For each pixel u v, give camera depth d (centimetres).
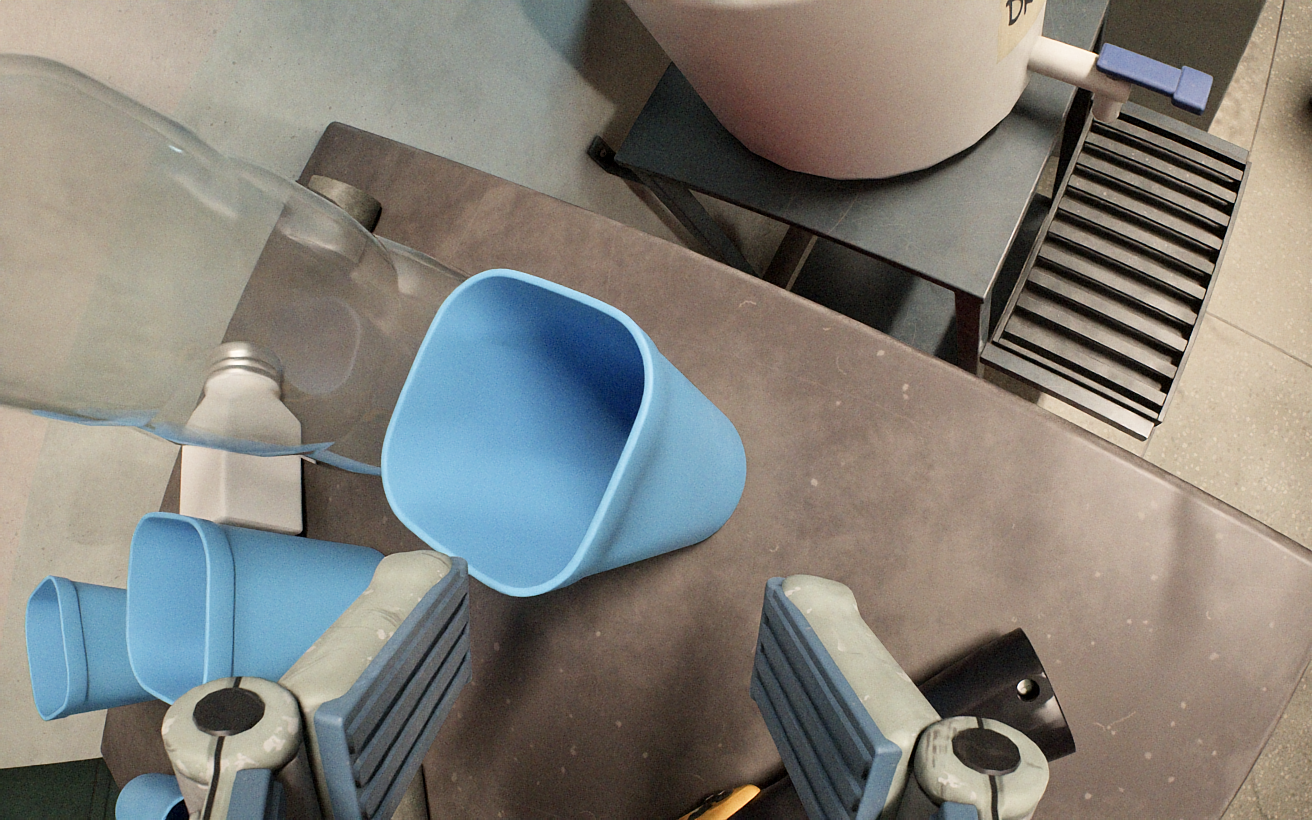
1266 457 80.6
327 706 6.4
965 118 39.9
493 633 25.3
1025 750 6.6
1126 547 17.8
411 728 8.0
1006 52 35.1
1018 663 16.1
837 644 8.7
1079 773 17.1
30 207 26.0
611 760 22.7
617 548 14.8
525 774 23.8
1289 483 78.5
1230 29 54.6
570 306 15.4
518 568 15.1
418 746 8.3
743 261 80.1
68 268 29.3
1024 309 58.4
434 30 42.4
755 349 23.3
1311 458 77.6
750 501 22.5
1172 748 16.2
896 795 7.0
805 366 22.6
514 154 54.3
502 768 24.2
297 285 34.0
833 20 29.5
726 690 21.6
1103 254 56.1
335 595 23.1
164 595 21.3
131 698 25.6
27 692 34.2
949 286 44.9
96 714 39.9
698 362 24.0
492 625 25.4
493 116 50.6
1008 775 6.2
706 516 19.6
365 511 29.0
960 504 20.0
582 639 23.9
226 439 27.0
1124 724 16.9
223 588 18.4
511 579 14.3
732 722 21.4
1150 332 53.4
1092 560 18.2
